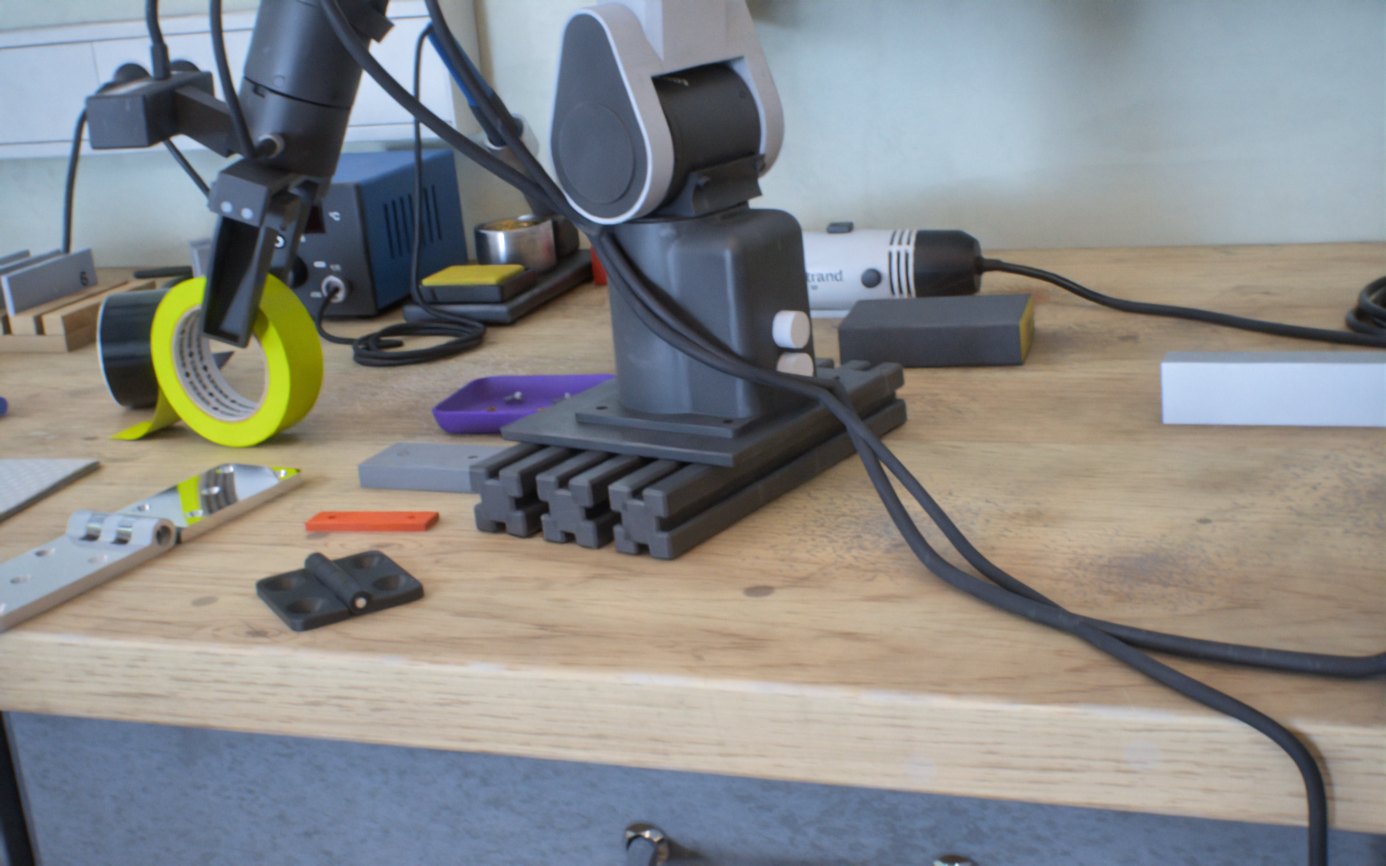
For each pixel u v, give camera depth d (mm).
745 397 826
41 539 895
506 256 1280
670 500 777
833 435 885
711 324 824
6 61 1503
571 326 1207
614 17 795
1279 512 768
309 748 815
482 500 834
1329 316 1049
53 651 776
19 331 1289
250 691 744
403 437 1001
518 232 1276
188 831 856
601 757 692
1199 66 1224
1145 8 1226
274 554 841
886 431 918
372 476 918
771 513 828
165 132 941
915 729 642
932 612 705
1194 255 1225
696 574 766
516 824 787
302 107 945
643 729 682
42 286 1321
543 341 1176
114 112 913
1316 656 619
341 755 810
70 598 812
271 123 946
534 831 784
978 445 891
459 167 1442
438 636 730
